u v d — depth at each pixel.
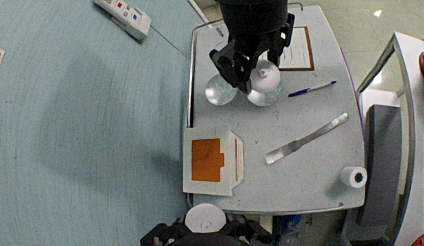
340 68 0.372
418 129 0.293
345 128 0.341
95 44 0.264
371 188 0.710
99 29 0.269
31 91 0.149
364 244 0.738
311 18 0.434
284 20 0.149
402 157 0.765
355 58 1.120
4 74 0.097
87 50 0.248
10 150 0.108
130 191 0.314
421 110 0.292
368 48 1.062
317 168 0.354
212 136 0.332
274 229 0.513
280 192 0.379
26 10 0.107
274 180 0.393
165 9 0.486
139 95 0.376
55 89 0.191
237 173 0.349
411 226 0.209
